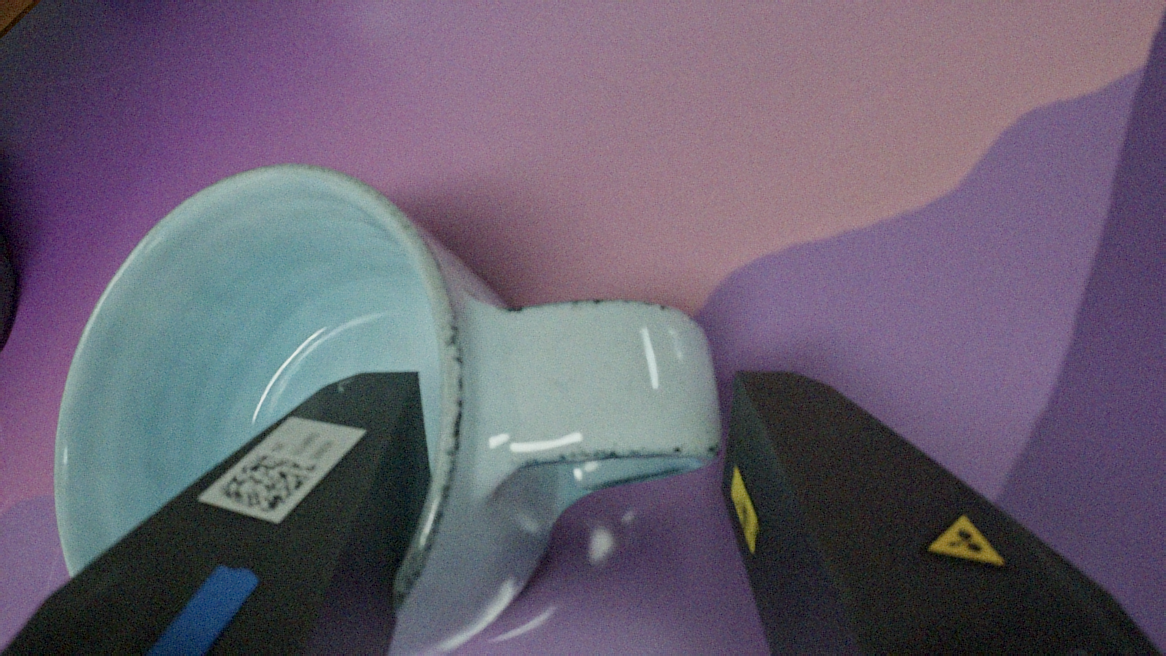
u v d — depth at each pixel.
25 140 0.296
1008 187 0.145
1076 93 0.146
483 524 0.107
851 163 0.159
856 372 0.145
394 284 0.173
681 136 0.174
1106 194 0.137
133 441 0.143
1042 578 0.064
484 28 0.207
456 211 0.188
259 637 0.058
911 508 0.077
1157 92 0.139
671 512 0.148
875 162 0.157
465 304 0.110
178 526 0.072
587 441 0.101
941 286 0.144
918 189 0.152
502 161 0.188
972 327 0.139
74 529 0.117
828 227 0.156
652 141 0.176
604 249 0.171
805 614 0.074
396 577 0.091
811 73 0.169
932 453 0.135
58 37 0.323
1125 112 0.140
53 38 0.325
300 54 0.231
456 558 0.101
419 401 0.111
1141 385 0.123
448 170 0.193
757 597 0.095
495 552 0.114
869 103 0.162
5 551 0.211
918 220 0.150
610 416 0.102
